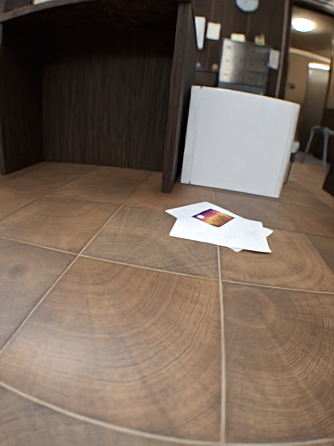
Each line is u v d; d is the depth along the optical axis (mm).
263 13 2095
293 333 352
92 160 1297
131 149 1236
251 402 245
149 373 281
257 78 2171
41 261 472
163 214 756
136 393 252
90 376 265
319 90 4334
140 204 816
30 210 695
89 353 297
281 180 1017
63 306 370
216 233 661
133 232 631
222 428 216
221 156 1014
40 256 487
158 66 1021
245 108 904
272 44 2267
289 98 4593
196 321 373
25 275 424
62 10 666
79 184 967
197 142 1004
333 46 2967
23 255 481
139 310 385
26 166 1185
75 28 887
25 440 170
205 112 940
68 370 267
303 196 1170
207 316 385
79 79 1097
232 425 218
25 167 1179
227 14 2189
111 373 274
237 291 449
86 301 388
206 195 977
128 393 251
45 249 514
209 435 207
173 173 954
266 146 959
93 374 268
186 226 689
